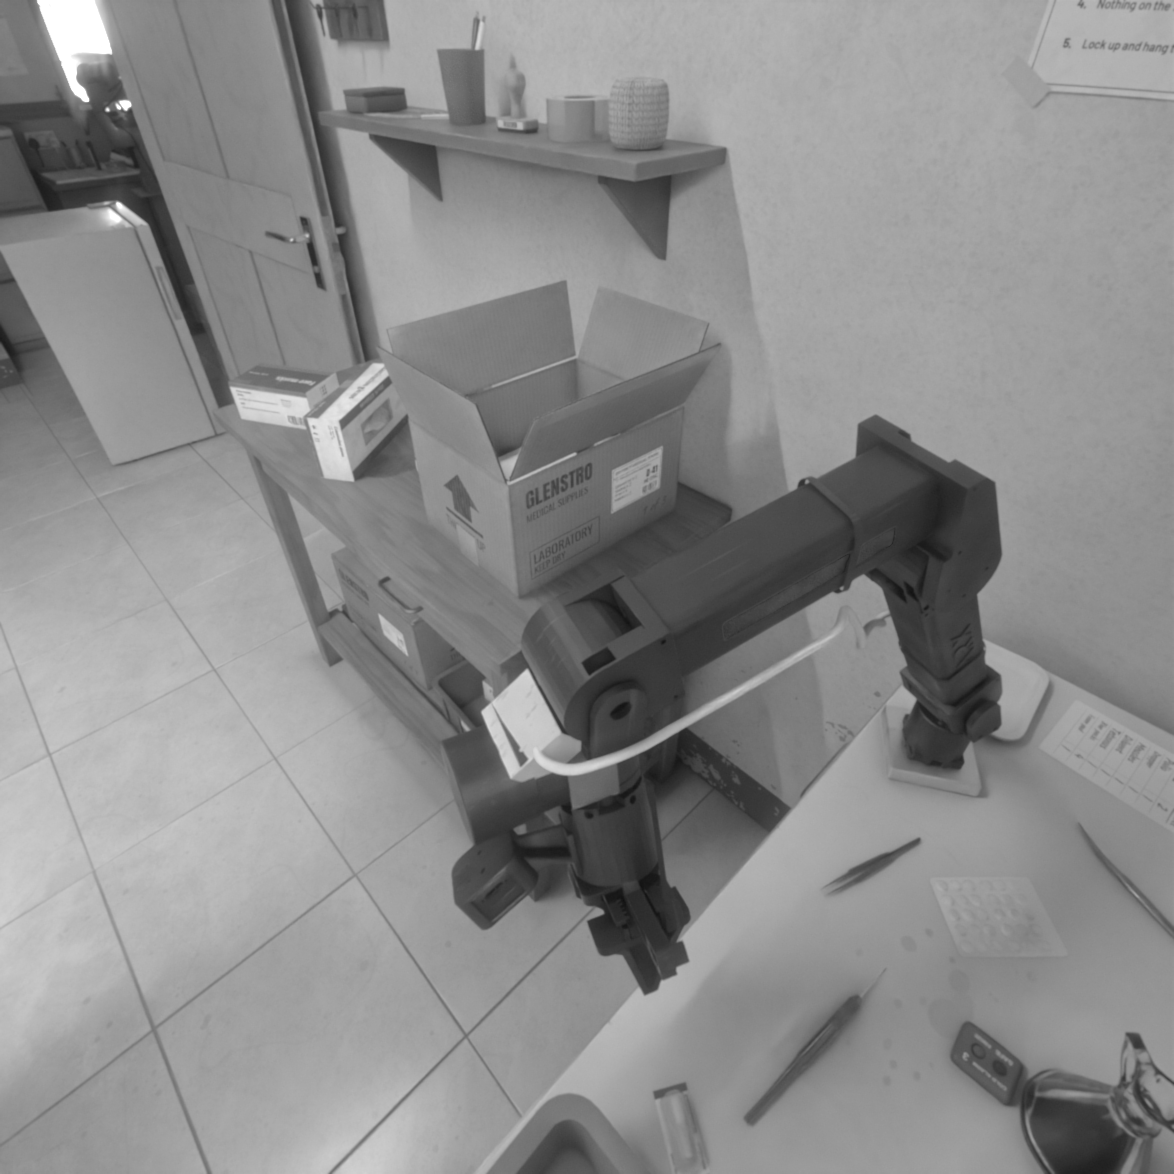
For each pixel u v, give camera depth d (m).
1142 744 0.743
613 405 0.843
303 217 1.593
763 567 0.366
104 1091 1.150
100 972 1.293
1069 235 0.657
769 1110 0.497
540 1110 0.452
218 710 1.779
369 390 1.221
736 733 1.434
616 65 0.937
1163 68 0.562
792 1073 0.507
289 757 1.665
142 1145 1.094
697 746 1.571
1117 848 0.651
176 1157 1.083
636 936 0.399
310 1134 1.104
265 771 1.635
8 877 1.437
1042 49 0.611
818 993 0.556
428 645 1.552
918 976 0.565
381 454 1.282
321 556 2.285
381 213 1.550
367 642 1.753
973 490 0.373
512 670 0.948
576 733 0.356
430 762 1.653
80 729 1.734
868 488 0.391
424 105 1.272
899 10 0.677
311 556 2.286
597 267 1.133
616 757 0.363
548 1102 0.455
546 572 0.973
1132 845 0.653
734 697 0.385
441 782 1.610
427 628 1.524
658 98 0.811
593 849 0.409
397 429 1.339
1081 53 0.594
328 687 1.839
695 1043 0.529
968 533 0.398
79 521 2.453
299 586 1.710
